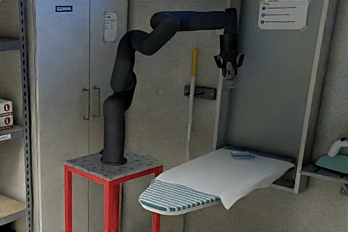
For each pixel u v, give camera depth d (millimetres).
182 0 2611
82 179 2862
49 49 2462
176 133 2817
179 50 2687
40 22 2384
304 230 2455
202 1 2539
